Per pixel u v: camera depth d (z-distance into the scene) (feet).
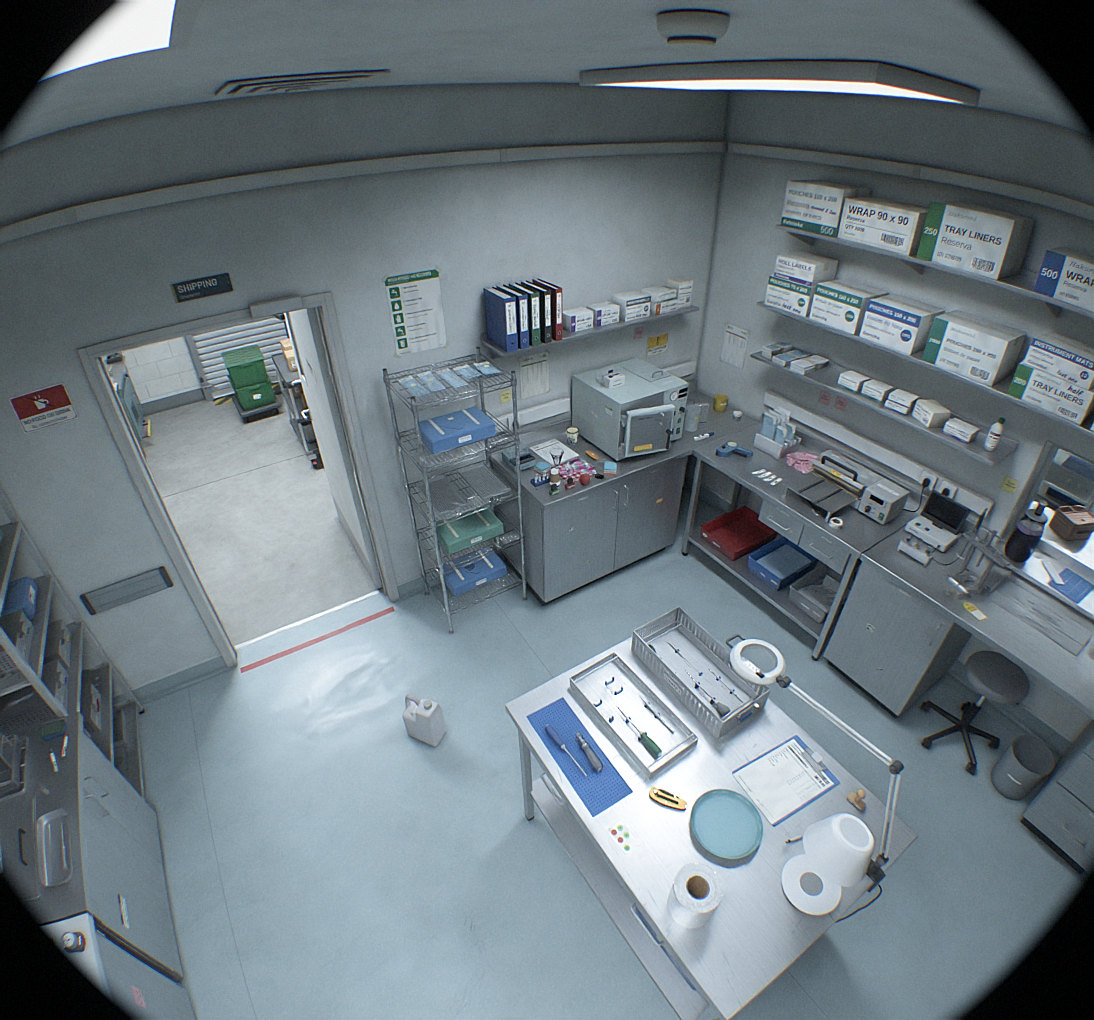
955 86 4.350
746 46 3.704
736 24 2.776
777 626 12.237
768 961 4.859
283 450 18.802
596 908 7.875
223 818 8.897
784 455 12.135
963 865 7.938
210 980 6.874
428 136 8.661
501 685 11.143
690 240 12.514
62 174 6.343
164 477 17.602
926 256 8.193
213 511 16.037
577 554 12.245
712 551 13.295
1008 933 6.920
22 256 6.521
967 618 8.263
